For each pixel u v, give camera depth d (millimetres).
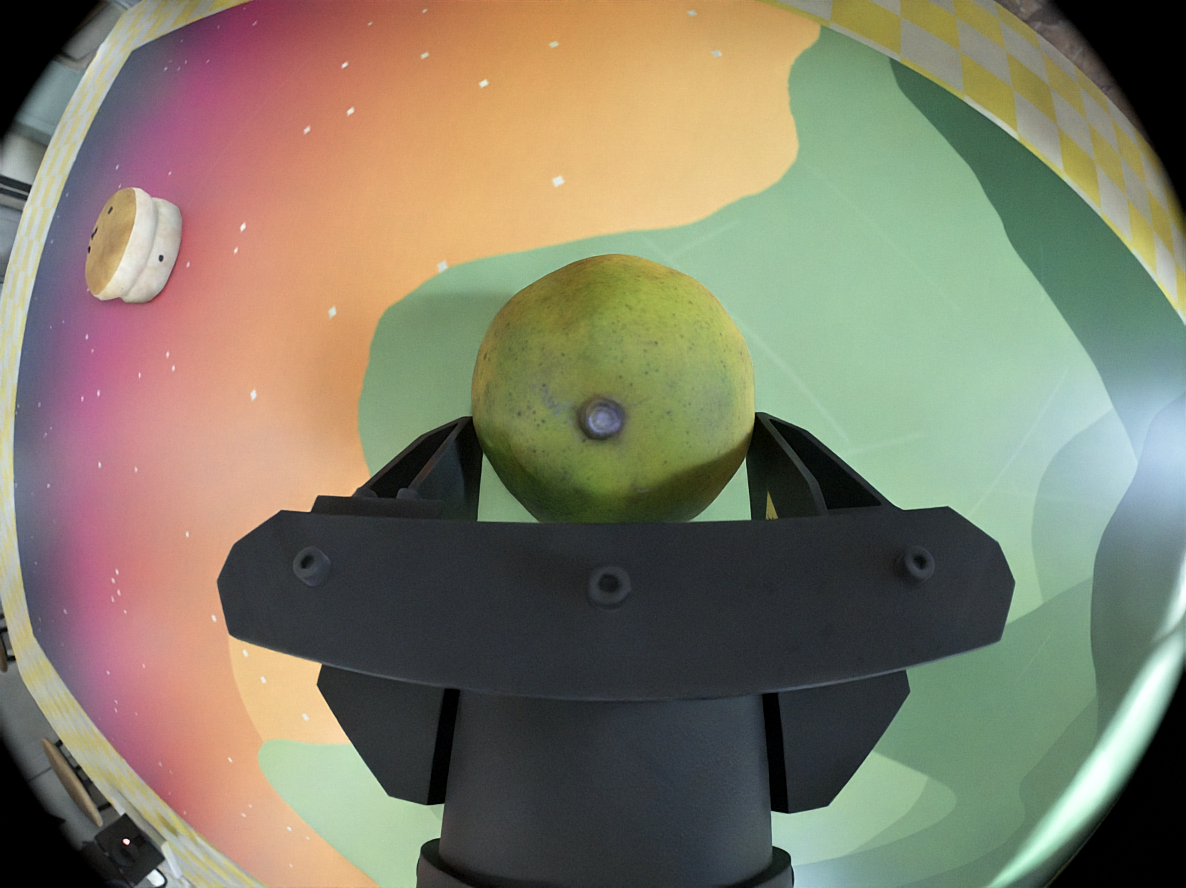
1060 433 128
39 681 269
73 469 201
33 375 212
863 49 129
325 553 50
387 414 162
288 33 162
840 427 144
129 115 184
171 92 176
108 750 238
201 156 172
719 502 150
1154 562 115
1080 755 125
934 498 140
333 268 162
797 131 138
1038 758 131
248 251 168
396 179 157
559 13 145
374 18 155
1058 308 125
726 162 143
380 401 162
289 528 53
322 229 162
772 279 144
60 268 200
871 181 136
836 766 50
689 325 90
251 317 169
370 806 178
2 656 476
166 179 176
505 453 101
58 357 201
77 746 264
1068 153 115
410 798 53
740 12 136
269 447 170
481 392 105
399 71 155
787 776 51
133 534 190
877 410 141
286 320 166
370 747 58
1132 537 120
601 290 91
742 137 141
